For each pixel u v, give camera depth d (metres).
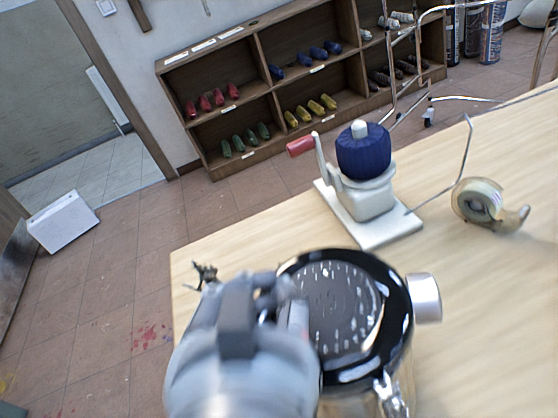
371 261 0.289
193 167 2.587
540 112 0.636
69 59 3.213
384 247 0.527
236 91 2.120
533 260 0.434
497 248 0.464
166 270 1.858
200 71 2.217
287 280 0.249
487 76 2.240
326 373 0.234
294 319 0.198
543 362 0.352
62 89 3.341
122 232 2.283
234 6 2.071
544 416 0.325
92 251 2.232
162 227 2.174
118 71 2.105
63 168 3.566
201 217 2.117
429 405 0.357
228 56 2.211
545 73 2.056
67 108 3.451
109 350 1.578
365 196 0.522
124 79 2.140
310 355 0.163
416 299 0.278
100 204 2.678
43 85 3.274
